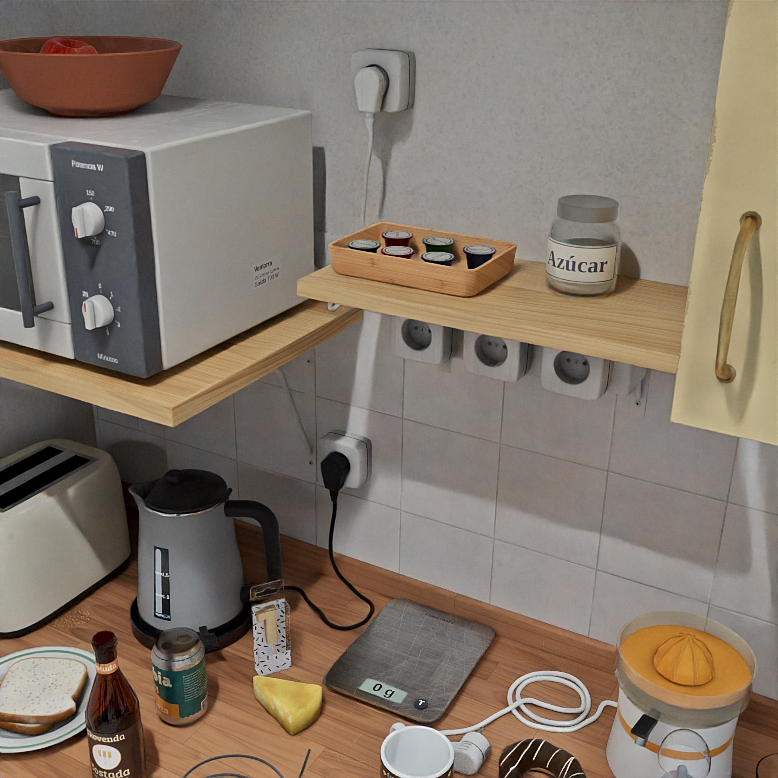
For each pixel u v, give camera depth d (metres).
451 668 1.375
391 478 1.484
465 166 1.255
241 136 1.165
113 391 1.119
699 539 1.271
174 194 1.087
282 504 1.614
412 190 1.304
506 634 1.461
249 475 1.627
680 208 1.143
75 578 1.504
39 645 1.435
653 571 1.320
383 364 1.419
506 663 1.414
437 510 1.462
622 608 1.364
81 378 1.148
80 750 1.252
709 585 1.287
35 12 1.479
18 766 1.227
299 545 1.608
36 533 1.419
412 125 1.272
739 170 0.779
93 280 1.097
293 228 1.298
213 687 1.360
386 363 1.415
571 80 1.153
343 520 1.560
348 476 1.475
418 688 1.338
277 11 1.310
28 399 1.627
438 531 1.475
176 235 1.104
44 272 1.132
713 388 0.850
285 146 1.245
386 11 1.235
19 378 1.193
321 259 1.408
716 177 0.789
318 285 1.154
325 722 1.303
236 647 1.437
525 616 1.447
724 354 0.799
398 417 1.438
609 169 1.167
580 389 1.103
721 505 1.240
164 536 1.370
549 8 1.137
